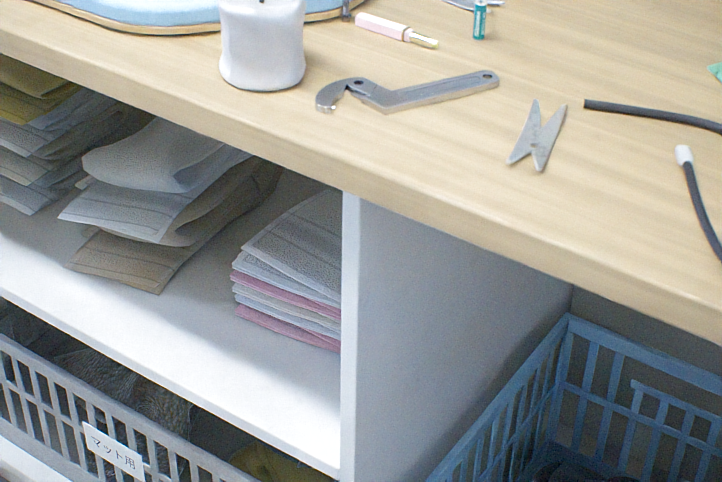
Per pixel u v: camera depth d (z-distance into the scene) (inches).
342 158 36.03
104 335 51.98
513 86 39.60
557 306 60.50
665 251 32.61
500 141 36.89
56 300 53.78
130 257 55.32
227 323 52.78
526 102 38.79
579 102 38.87
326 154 36.28
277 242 52.69
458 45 41.80
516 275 53.42
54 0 43.40
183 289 54.58
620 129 37.60
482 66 40.64
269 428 47.78
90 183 55.68
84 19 43.11
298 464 60.46
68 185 60.16
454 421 53.35
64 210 54.24
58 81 57.14
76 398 66.66
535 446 62.26
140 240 55.29
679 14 44.28
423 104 38.45
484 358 53.73
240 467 62.28
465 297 49.00
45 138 57.72
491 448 55.66
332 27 42.72
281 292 51.14
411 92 38.67
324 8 42.59
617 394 64.03
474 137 37.05
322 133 37.09
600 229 33.37
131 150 53.93
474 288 49.51
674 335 59.81
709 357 59.18
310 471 60.40
